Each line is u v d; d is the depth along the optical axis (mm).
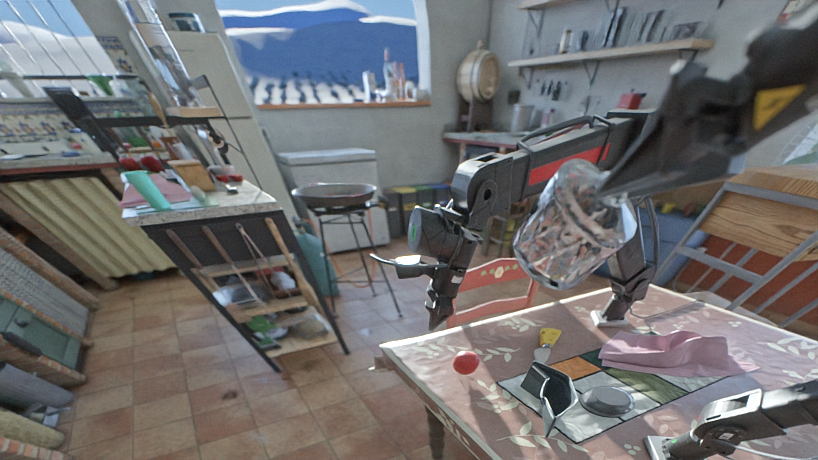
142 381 1672
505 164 323
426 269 454
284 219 1078
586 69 1979
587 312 732
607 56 1822
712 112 164
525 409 507
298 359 1795
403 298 2334
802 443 450
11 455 1114
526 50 2270
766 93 153
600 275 2561
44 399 1470
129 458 1306
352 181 2533
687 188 1959
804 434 462
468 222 367
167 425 1438
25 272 1825
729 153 184
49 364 1519
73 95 1772
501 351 625
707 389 536
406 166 2974
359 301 2310
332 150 2505
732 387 538
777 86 149
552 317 715
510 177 337
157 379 1682
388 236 3077
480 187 333
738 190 886
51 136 1972
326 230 2779
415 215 367
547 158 332
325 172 2404
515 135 2358
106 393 1606
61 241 2153
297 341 1661
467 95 2544
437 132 2839
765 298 1964
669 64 1734
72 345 1749
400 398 1547
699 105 152
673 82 157
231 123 1973
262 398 1561
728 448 337
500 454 436
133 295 2442
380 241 3084
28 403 1440
